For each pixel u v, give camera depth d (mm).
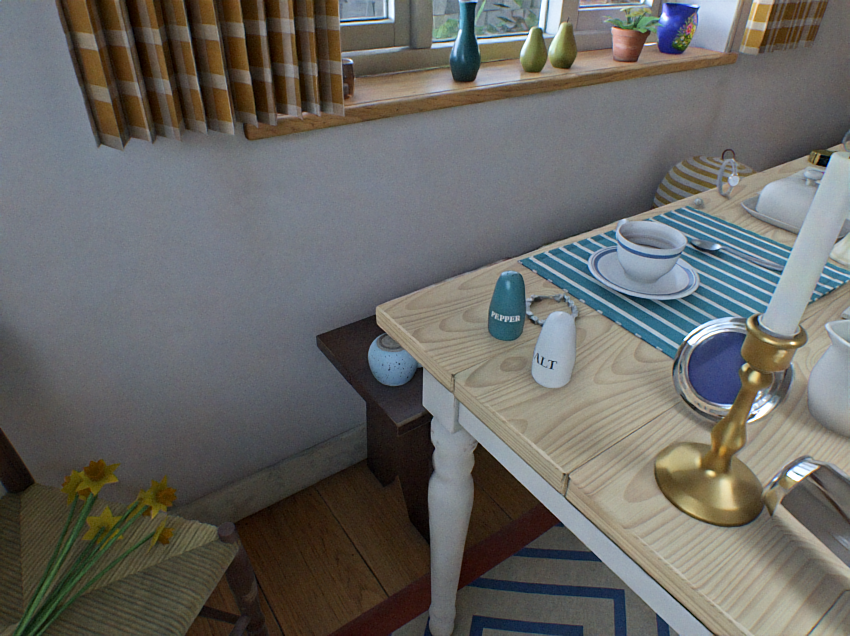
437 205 1239
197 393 1111
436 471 832
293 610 1149
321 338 1176
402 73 1245
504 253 1447
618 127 1474
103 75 669
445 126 1151
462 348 643
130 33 680
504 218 1384
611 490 479
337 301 1205
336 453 1411
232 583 825
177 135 753
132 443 1079
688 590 413
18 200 785
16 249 813
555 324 554
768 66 1764
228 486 1267
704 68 1573
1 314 841
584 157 1451
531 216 1439
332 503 1371
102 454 1053
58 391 948
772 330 385
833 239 344
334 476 1441
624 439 528
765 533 444
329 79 858
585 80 1288
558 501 607
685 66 1477
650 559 437
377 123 1059
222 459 1229
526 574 1217
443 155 1183
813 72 1955
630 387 590
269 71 785
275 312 1127
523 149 1311
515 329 646
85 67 684
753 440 528
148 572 739
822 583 408
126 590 717
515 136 1277
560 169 1419
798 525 408
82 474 718
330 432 1389
